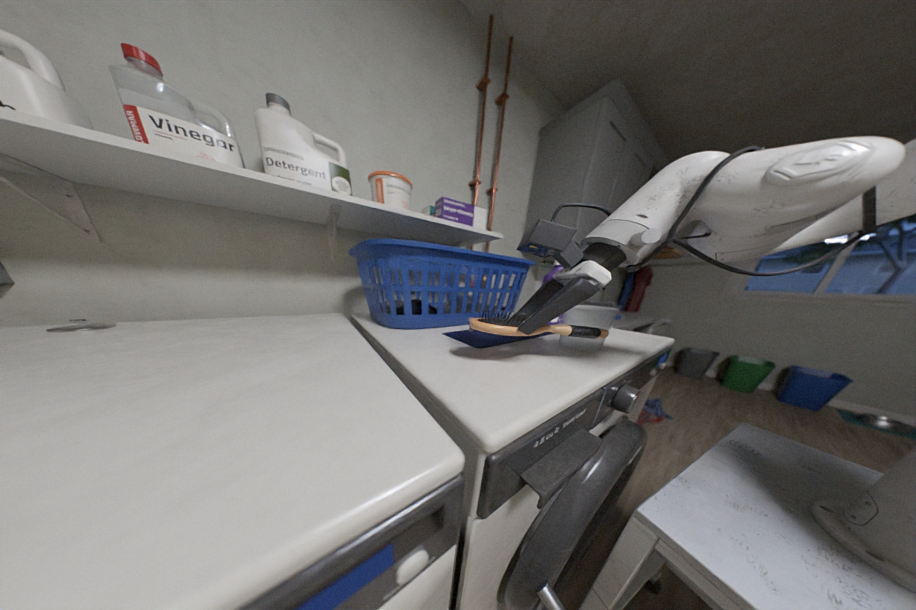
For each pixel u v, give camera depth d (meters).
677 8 0.711
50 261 0.451
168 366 0.254
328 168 0.536
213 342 0.351
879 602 0.179
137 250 0.509
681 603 0.573
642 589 0.597
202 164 0.353
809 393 1.594
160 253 0.529
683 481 0.287
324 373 0.253
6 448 0.130
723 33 0.773
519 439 0.185
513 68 0.895
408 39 0.671
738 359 2.006
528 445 0.188
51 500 0.102
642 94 1.024
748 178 0.166
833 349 1.650
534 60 0.892
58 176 0.413
